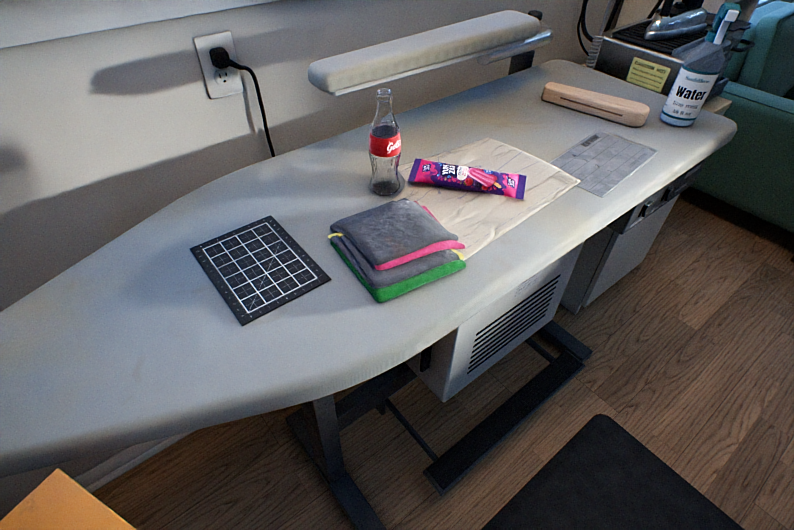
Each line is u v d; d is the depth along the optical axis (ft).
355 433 4.565
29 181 2.536
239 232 2.264
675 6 3.879
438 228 2.170
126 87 2.579
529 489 4.193
